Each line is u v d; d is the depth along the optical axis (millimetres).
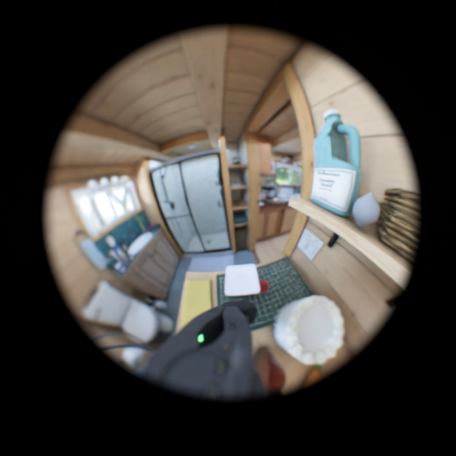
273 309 154
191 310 161
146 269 483
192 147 920
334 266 103
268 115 317
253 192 971
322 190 110
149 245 652
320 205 123
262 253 1367
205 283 296
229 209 1038
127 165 459
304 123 111
